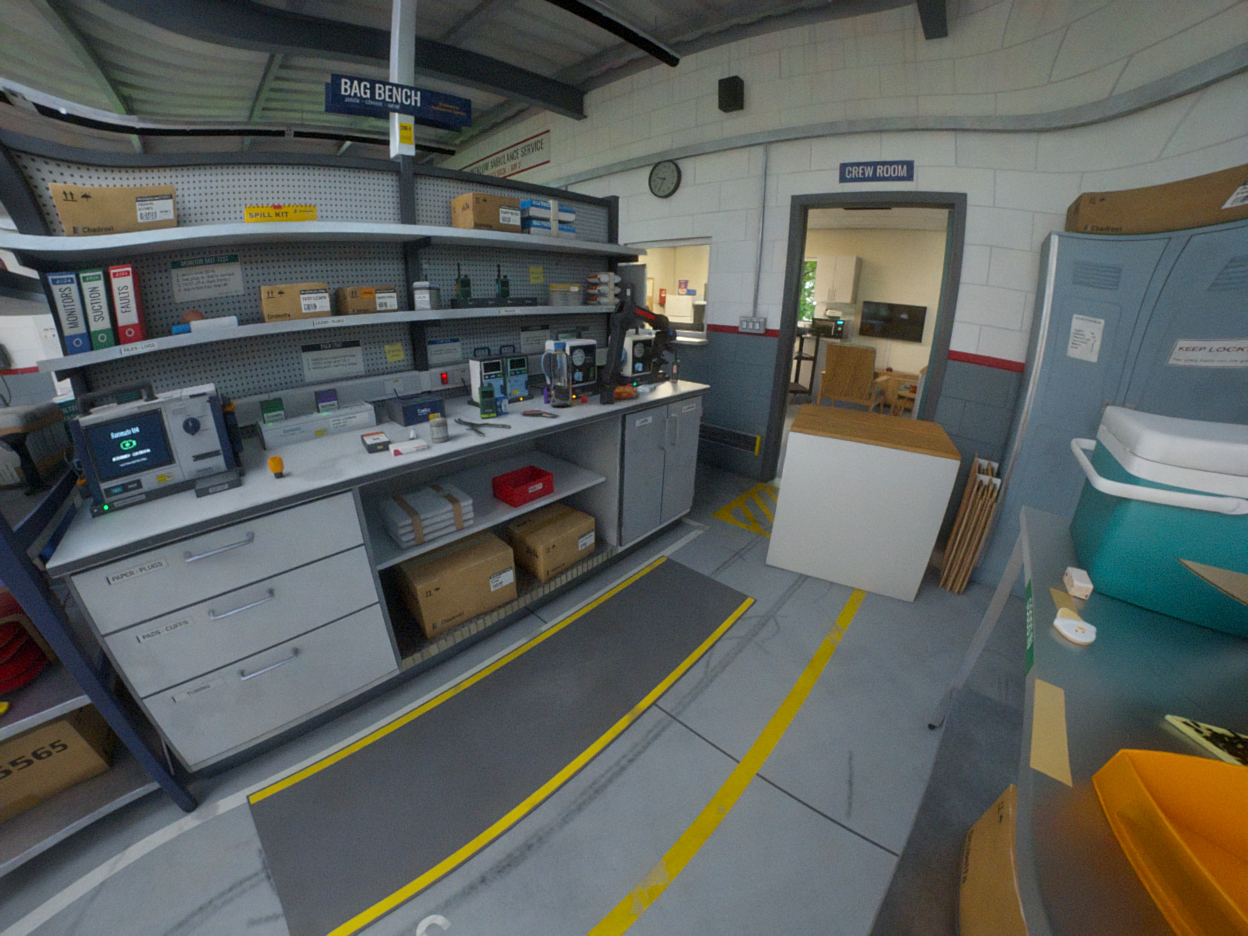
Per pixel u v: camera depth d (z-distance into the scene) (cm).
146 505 91.7
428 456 127.5
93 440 81.5
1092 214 127.6
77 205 77.3
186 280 119.1
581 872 93.7
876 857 88.8
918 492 177.2
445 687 151.3
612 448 202.3
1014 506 181.7
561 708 144.1
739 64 252.0
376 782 113.6
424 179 168.0
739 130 269.8
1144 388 126.7
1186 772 28.1
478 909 83.0
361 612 127.0
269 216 116.8
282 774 110.8
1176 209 112.5
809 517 207.8
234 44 171.9
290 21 184.4
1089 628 52.2
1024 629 163.3
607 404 189.7
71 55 205.0
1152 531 52.9
